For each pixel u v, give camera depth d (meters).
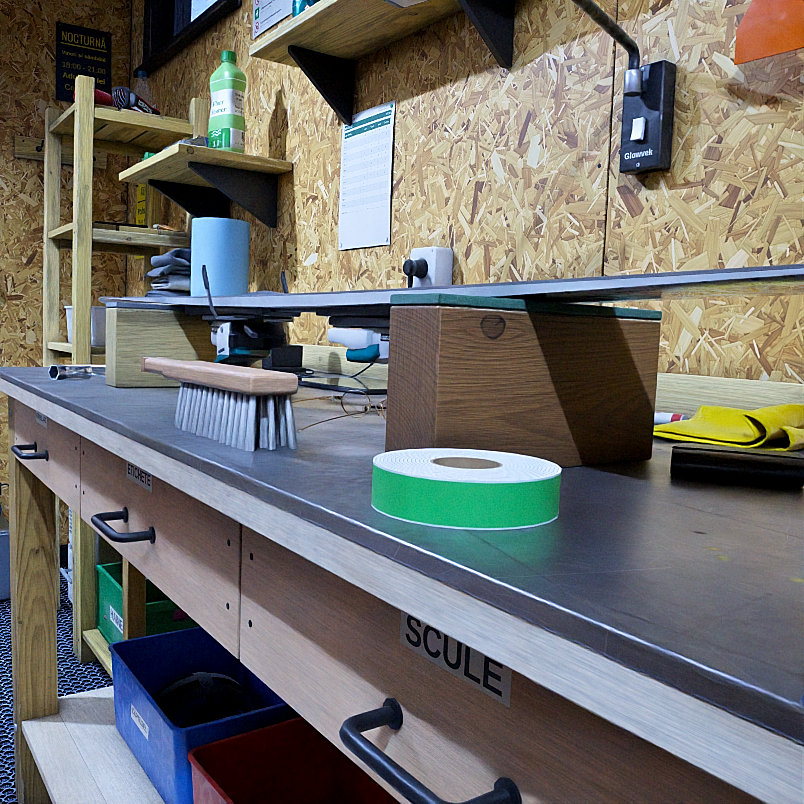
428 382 0.538
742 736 0.237
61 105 3.001
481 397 0.556
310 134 1.919
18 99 2.912
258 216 2.043
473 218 1.428
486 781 0.382
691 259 1.061
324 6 1.456
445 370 0.535
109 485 0.931
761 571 0.353
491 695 0.377
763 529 0.435
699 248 1.050
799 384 0.899
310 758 1.283
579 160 1.219
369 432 0.783
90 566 2.258
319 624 0.516
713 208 1.031
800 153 0.933
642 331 0.651
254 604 0.599
